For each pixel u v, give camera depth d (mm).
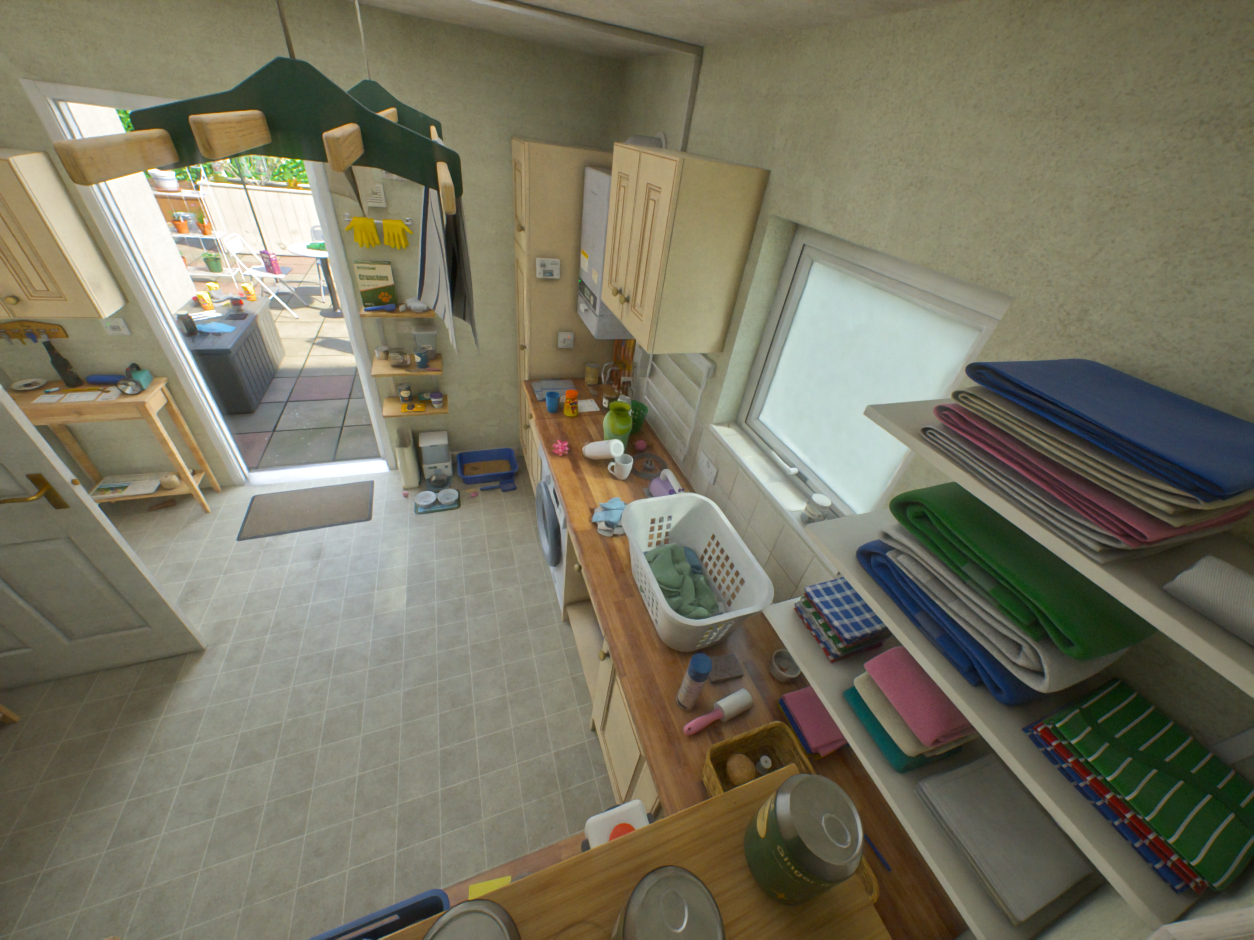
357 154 521
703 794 1111
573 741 1988
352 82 2022
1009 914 708
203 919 1437
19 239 1809
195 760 1760
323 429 3531
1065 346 761
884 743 884
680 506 1650
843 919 375
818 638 1073
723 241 1464
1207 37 589
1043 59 746
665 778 1127
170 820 1613
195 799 1667
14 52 1677
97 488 2524
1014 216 808
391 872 1580
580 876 375
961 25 853
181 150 526
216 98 511
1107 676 756
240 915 1454
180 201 7260
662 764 1152
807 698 1288
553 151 2063
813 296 1455
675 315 1569
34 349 2201
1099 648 588
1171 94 623
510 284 2773
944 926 972
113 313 2221
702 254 1467
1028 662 642
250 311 3770
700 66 1667
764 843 357
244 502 2834
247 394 3483
